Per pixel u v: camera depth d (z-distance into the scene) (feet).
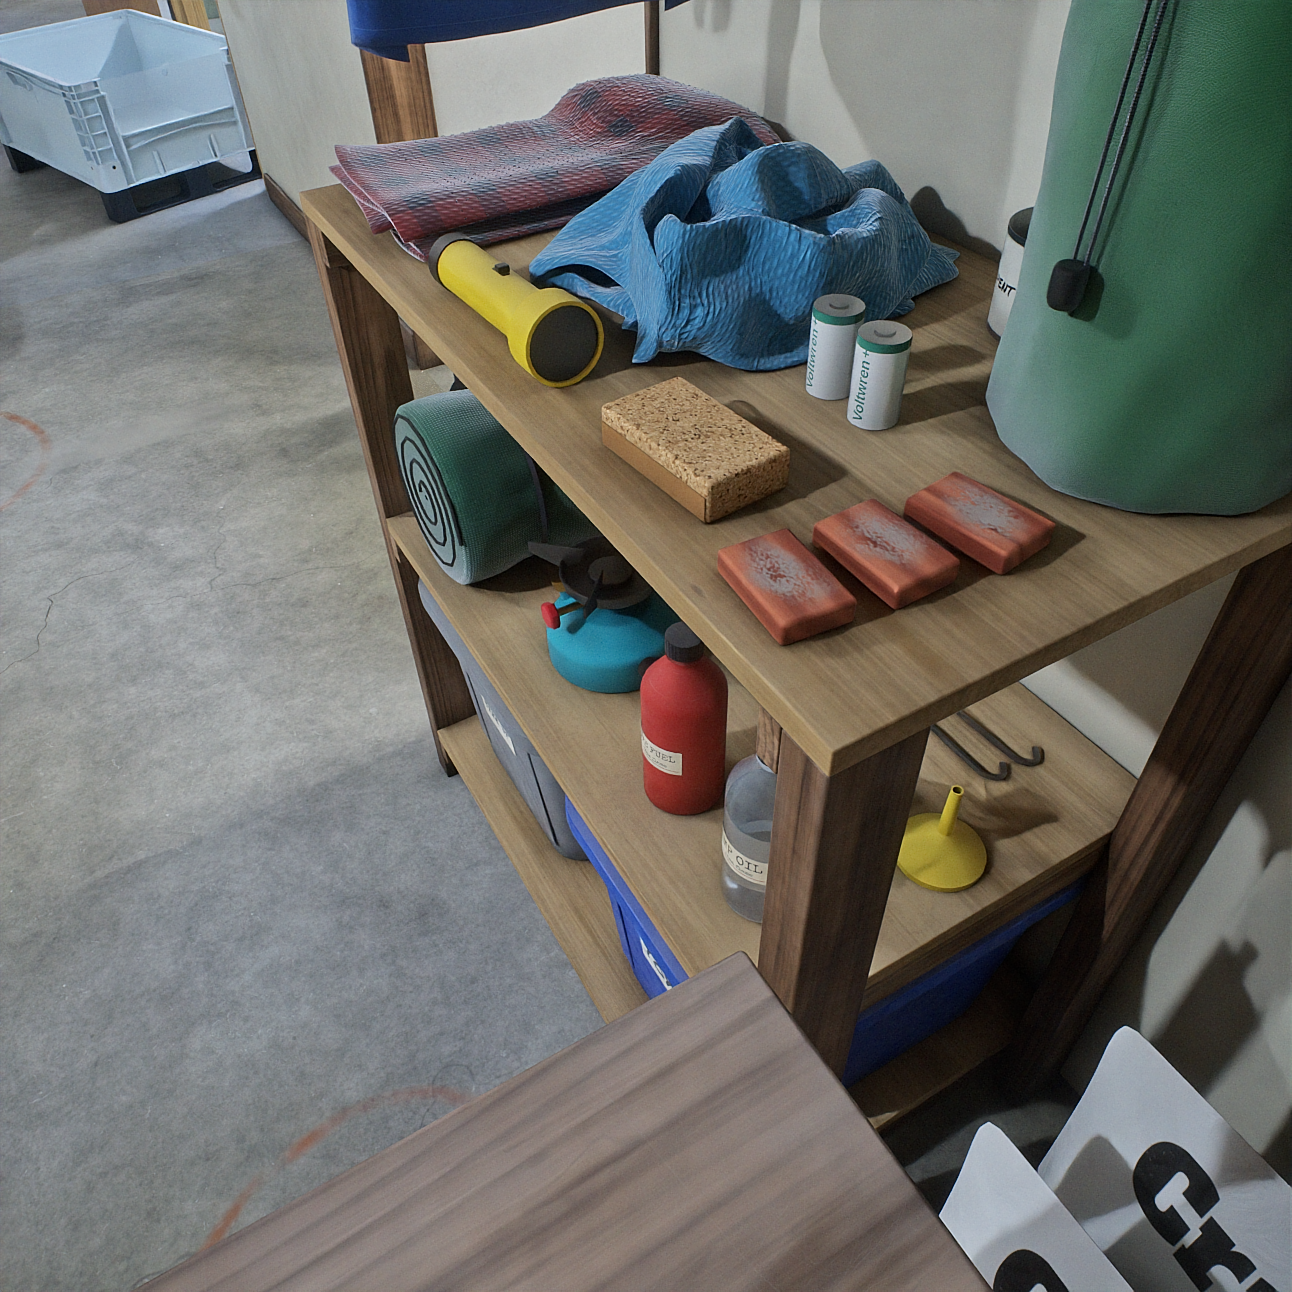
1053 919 3.628
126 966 4.430
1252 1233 2.051
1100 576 1.805
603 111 3.258
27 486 7.136
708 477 1.892
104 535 6.702
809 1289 1.051
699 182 2.438
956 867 2.737
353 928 4.536
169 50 11.767
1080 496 1.944
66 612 6.150
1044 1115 3.876
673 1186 1.126
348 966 4.402
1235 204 1.520
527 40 7.150
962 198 2.801
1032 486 2.007
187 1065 4.104
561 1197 1.121
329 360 8.361
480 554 3.422
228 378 8.186
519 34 7.099
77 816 5.029
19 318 9.075
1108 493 1.913
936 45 2.691
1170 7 1.454
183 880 4.742
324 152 8.495
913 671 1.647
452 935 4.498
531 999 4.270
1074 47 1.645
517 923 4.533
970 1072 3.721
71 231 10.515
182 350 8.554
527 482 3.410
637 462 2.057
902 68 2.819
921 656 1.671
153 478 7.173
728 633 1.723
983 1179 2.156
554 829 4.172
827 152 3.203
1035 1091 3.901
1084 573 1.812
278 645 5.889
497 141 3.251
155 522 6.793
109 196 10.454
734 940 2.656
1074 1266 1.976
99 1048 4.165
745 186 2.363
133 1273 3.569
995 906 2.748
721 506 1.930
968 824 2.902
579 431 2.197
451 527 3.406
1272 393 1.697
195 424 7.686
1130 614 1.776
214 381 8.157
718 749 2.805
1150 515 1.930
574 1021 4.196
